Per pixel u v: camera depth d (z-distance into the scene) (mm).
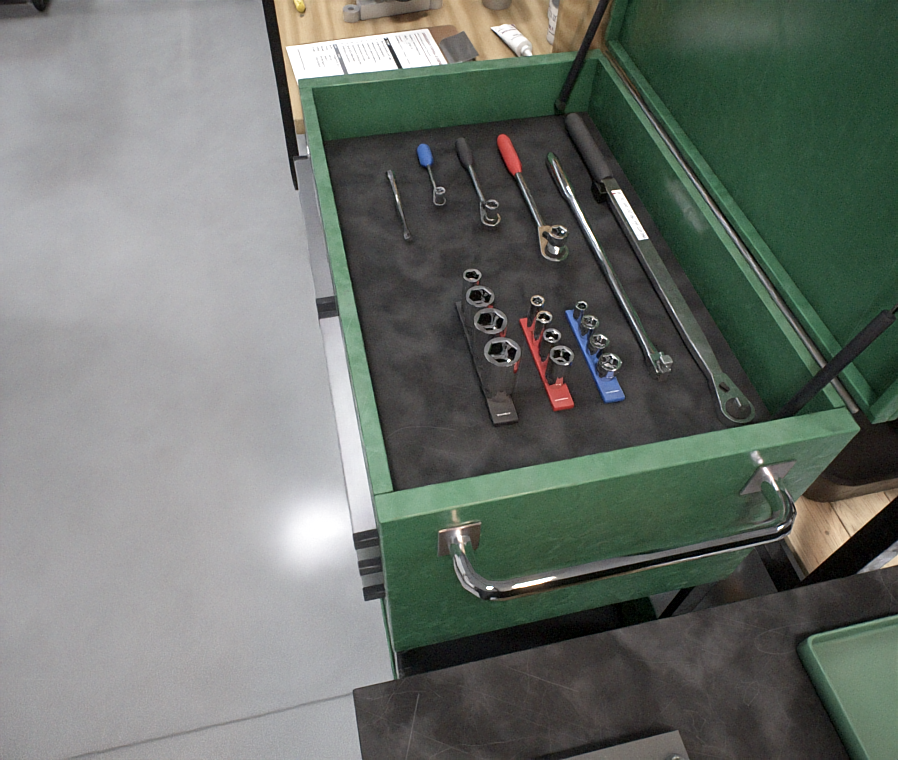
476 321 828
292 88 1249
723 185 947
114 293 2144
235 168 2524
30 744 1401
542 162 1152
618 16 1140
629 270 1004
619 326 939
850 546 1222
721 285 920
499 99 1190
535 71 1164
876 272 717
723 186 944
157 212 2372
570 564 698
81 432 1842
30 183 2451
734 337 910
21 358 1985
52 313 2090
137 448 1816
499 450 819
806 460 765
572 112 1243
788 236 837
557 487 684
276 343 2037
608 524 784
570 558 842
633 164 1107
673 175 994
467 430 835
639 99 1087
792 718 557
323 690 1473
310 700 1461
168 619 1555
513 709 556
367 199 1087
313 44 1335
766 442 719
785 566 1468
